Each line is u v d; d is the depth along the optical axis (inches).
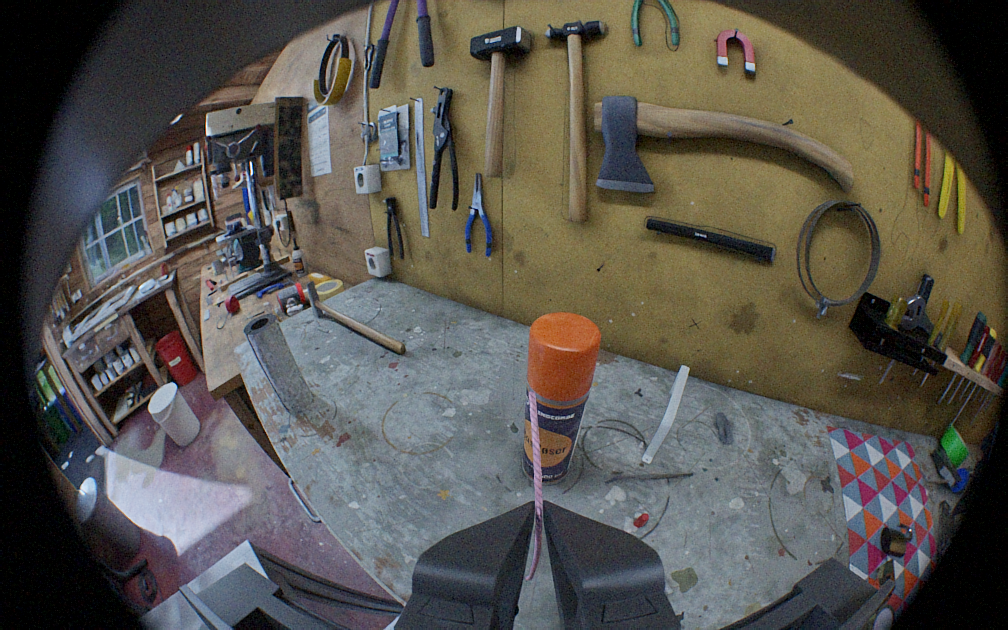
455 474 11.36
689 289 15.15
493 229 20.94
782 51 6.42
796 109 7.63
